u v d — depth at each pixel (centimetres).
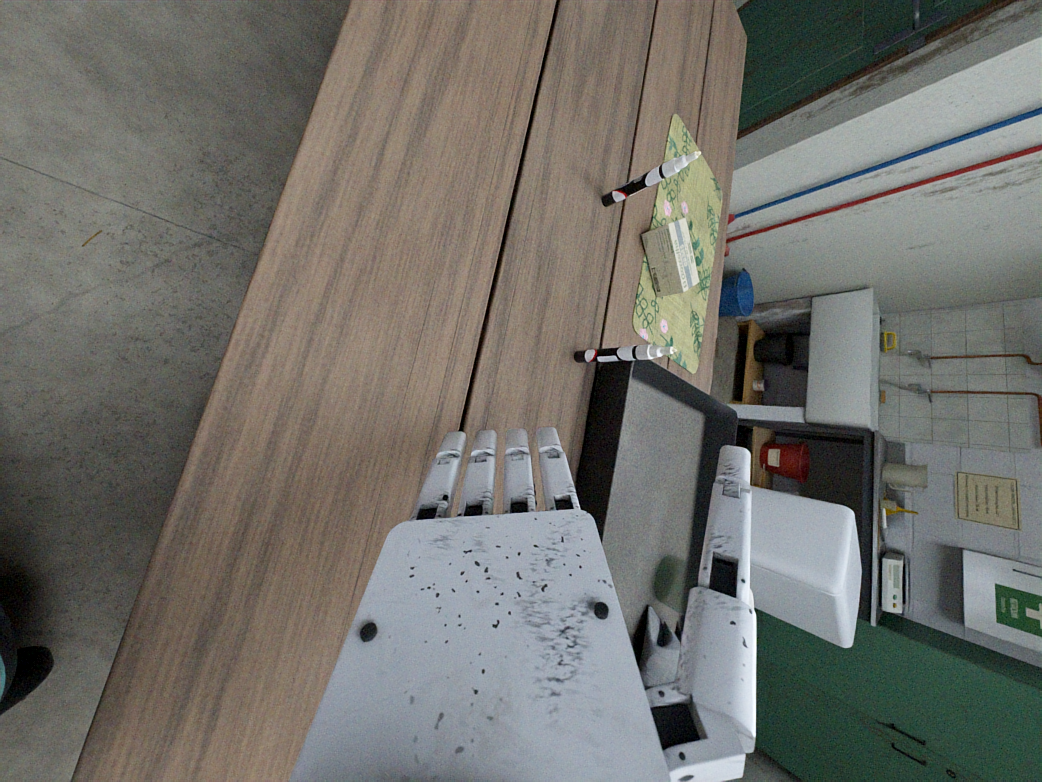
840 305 231.7
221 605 20.6
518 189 35.8
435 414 29.6
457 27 31.2
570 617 9.7
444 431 30.1
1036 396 195.5
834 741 191.9
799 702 206.1
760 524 176.9
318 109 24.0
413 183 28.4
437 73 29.9
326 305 24.3
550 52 38.8
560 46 39.9
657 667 45.5
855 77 128.8
